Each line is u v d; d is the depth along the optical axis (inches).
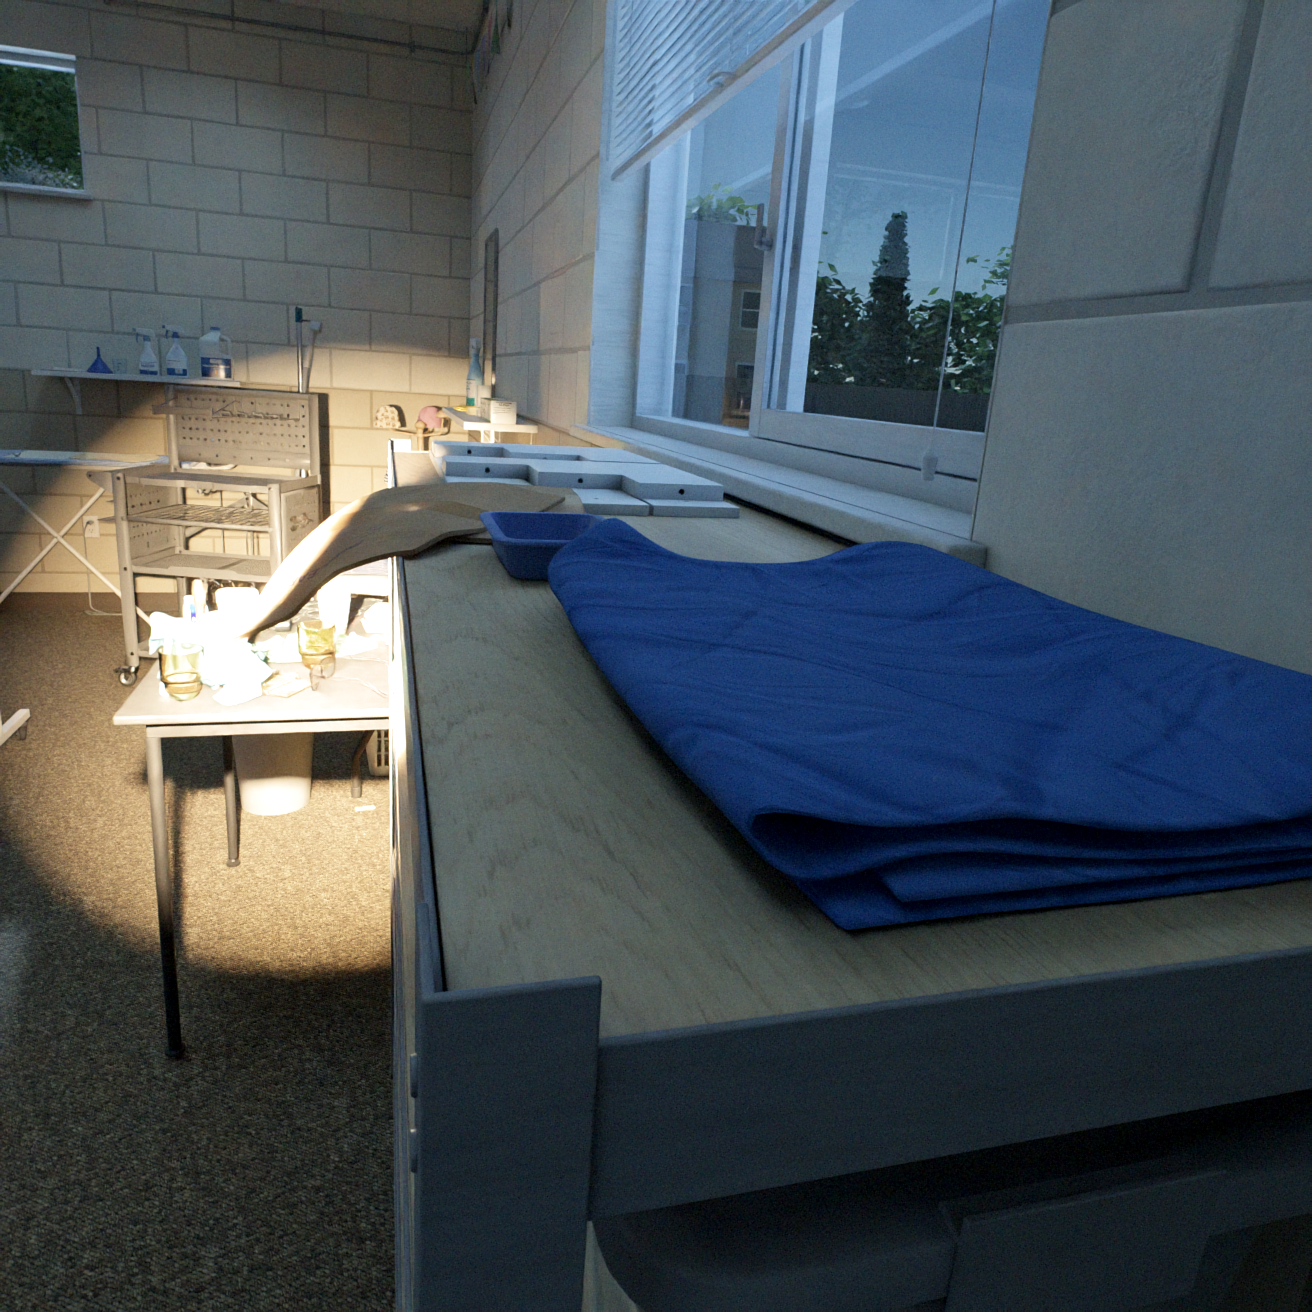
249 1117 67.29
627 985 8.65
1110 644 16.13
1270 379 19.18
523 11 120.57
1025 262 26.48
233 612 74.81
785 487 41.05
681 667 13.62
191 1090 69.41
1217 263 20.37
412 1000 30.07
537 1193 7.81
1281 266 18.92
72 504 187.32
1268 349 19.22
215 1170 62.74
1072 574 24.75
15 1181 60.96
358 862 102.63
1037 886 10.22
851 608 20.42
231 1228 58.65
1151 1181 12.03
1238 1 19.85
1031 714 13.90
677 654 14.43
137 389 185.07
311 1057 73.47
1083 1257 11.98
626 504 38.72
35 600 189.92
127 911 90.96
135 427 186.71
